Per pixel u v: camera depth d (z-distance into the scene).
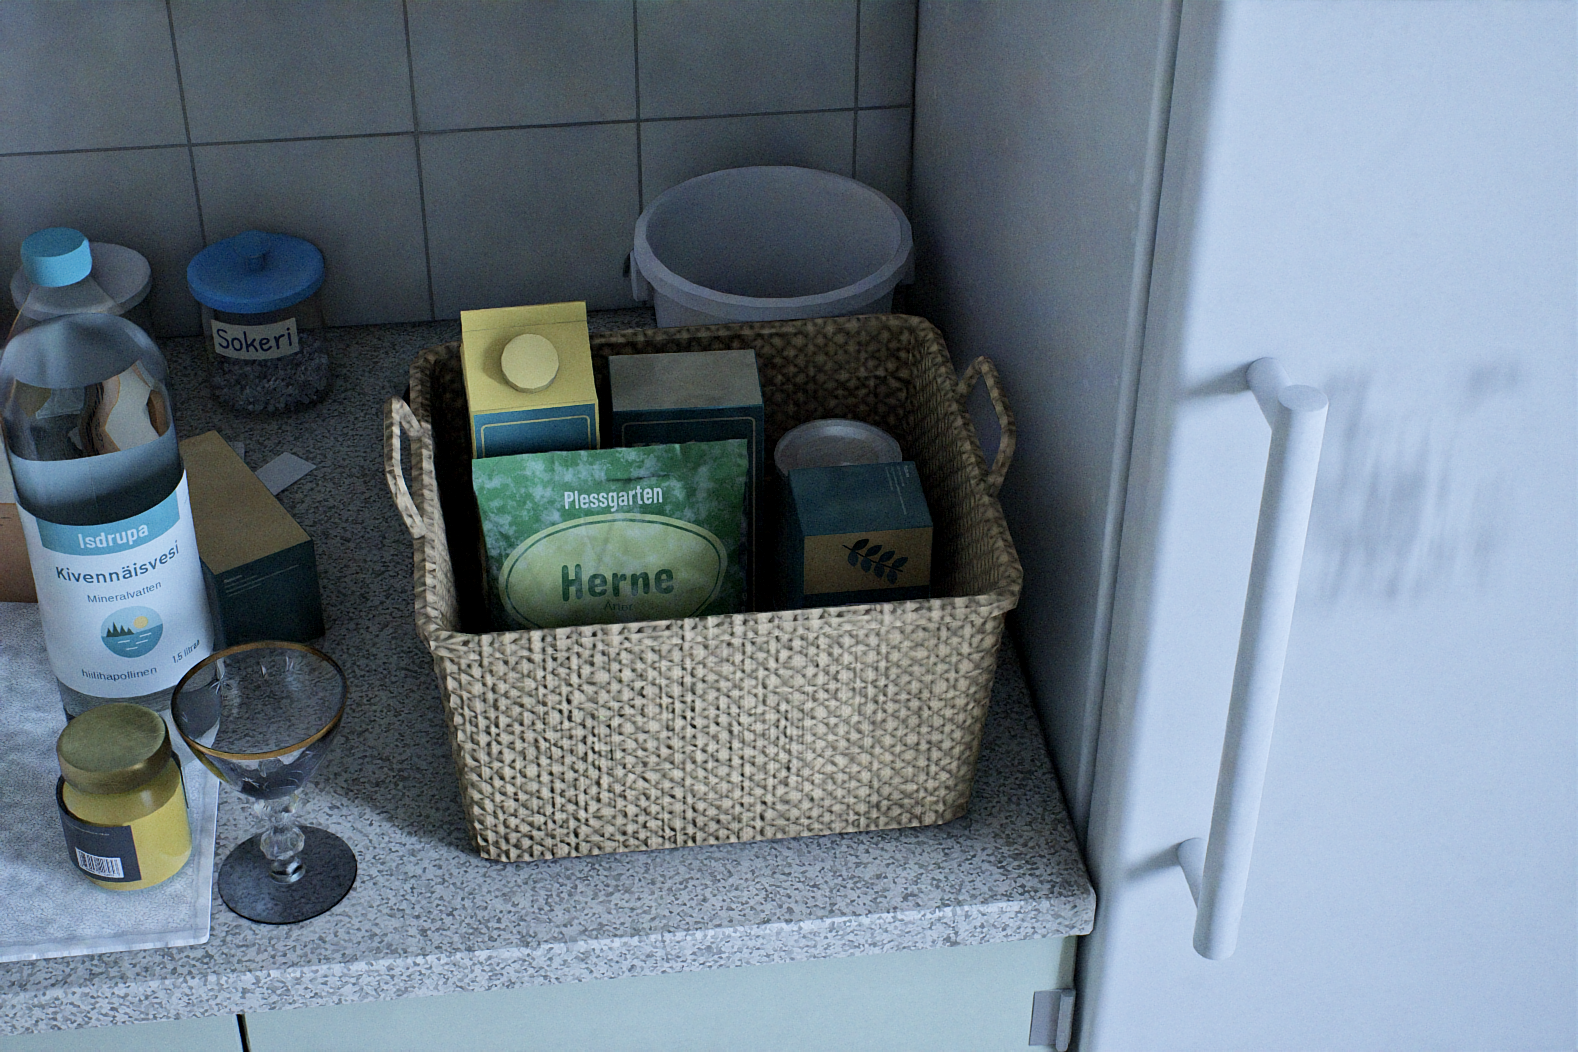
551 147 1.684
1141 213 1.136
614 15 1.632
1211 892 1.235
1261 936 1.345
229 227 1.687
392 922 1.289
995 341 1.486
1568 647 1.246
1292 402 1.061
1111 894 1.313
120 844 1.268
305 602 1.445
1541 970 1.395
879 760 1.308
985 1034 1.393
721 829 1.327
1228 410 1.126
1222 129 1.037
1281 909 1.334
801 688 1.265
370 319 1.746
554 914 1.295
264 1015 1.305
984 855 1.334
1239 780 1.185
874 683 1.270
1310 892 1.329
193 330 1.732
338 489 1.593
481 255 1.727
